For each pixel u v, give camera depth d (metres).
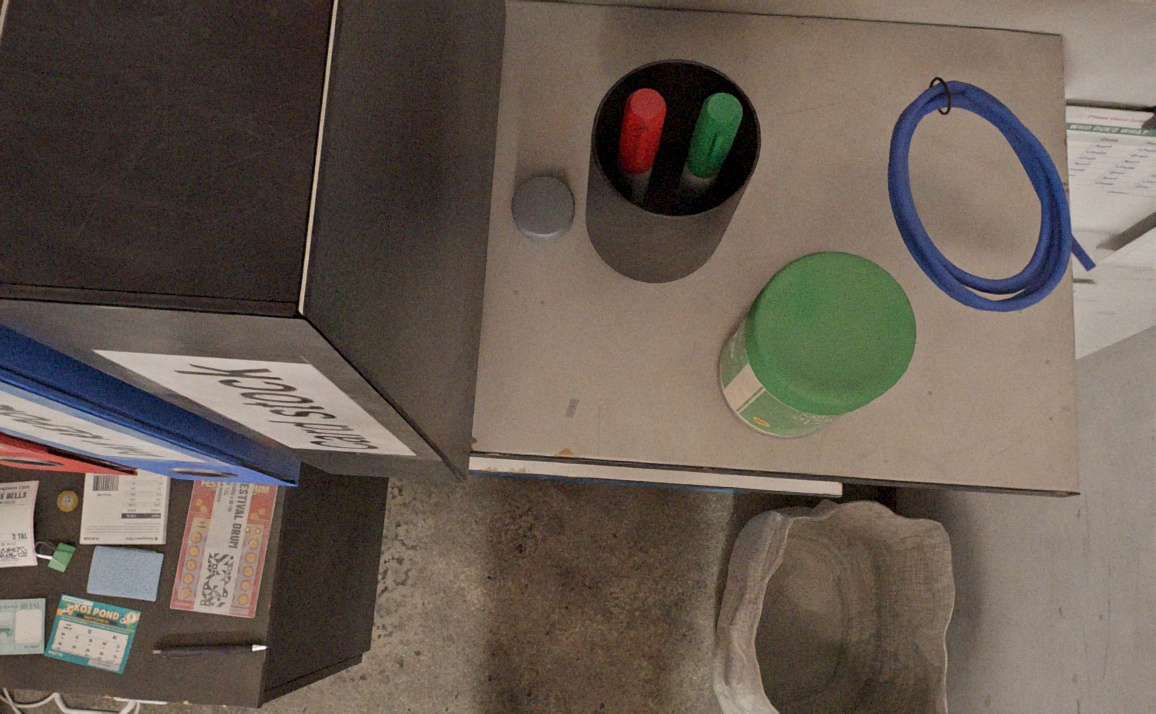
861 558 1.944
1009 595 1.422
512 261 0.535
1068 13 0.541
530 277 0.533
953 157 0.546
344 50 0.202
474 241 0.467
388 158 0.253
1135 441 1.128
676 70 0.457
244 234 0.191
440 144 0.340
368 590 1.884
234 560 1.241
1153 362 1.102
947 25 0.563
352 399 0.275
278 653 1.302
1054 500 1.310
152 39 0.199
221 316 0.190
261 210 0.192
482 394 0.520
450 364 0.405
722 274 0.533
